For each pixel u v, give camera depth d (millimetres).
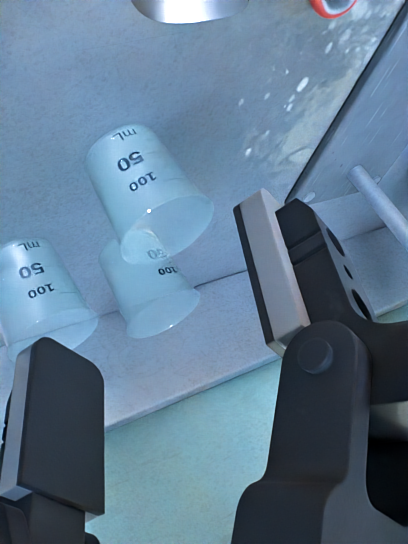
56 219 404
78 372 143
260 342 593
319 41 392
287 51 384
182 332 571
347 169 542
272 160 486
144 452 511
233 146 440
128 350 541
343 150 508
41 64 296
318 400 80
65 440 128
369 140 517
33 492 115
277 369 605
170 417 538
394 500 87
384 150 549
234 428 551
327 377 81
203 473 517
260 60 378
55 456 123
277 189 531
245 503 73
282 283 97
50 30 283
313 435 78
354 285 103
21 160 342
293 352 87
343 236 714
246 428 555
